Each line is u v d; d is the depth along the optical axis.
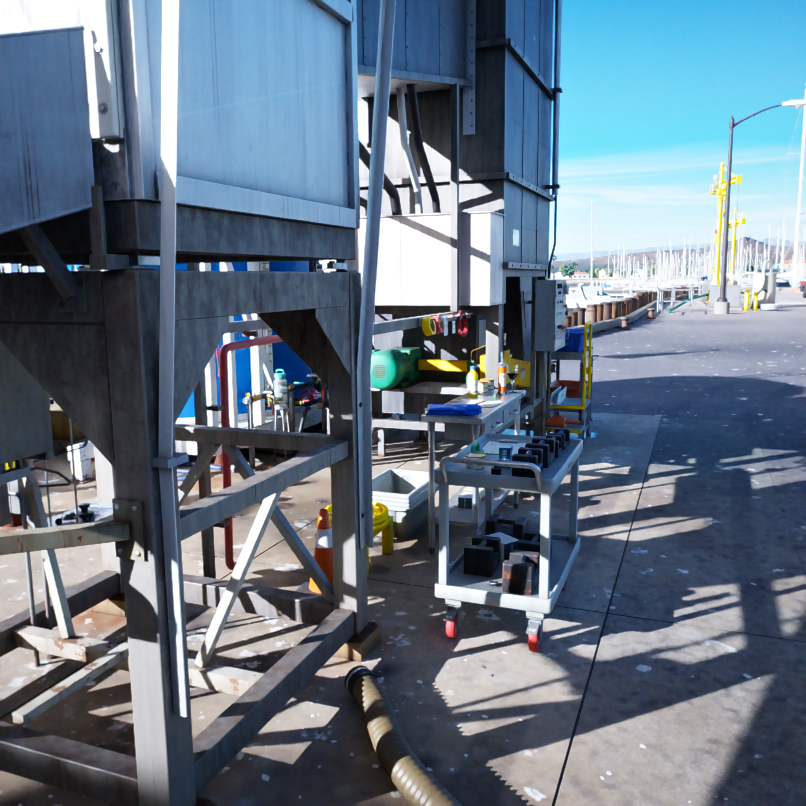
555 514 5.458
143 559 2.090
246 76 2.405
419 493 4.987
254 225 2.478
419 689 3.150
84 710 3.022
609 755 2.702
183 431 3.626
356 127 3.104
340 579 3.399
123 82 1.918
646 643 3.524
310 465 2.963
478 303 5.319
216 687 2.907
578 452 3.928
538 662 3.360
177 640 2.143
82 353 2.082
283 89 2.617
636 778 2.576
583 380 7.656
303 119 2.756
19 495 3.252
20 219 1.843
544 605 3.361
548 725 2.887
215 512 2.384
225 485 4.191
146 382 2.019
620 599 4.008
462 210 5.638
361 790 2.531
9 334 2.170
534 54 6.241
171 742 2.190
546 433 8.302
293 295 2.737
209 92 2.231
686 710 2.977
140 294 1.982
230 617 3.843
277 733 2.854
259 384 7.047
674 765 2.643
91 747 2.418
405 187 5.772
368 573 4.355
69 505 5.807
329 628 3.226
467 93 5.437
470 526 4.566
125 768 2.312
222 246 2.319
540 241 6.830
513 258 5.882
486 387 5.327
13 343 2.169
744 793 2.496
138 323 1.988
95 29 1.872
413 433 8.379
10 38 1.784
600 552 4.695
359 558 3.386
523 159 6.023
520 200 6.014
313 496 5.978
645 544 4.827
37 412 3.048
